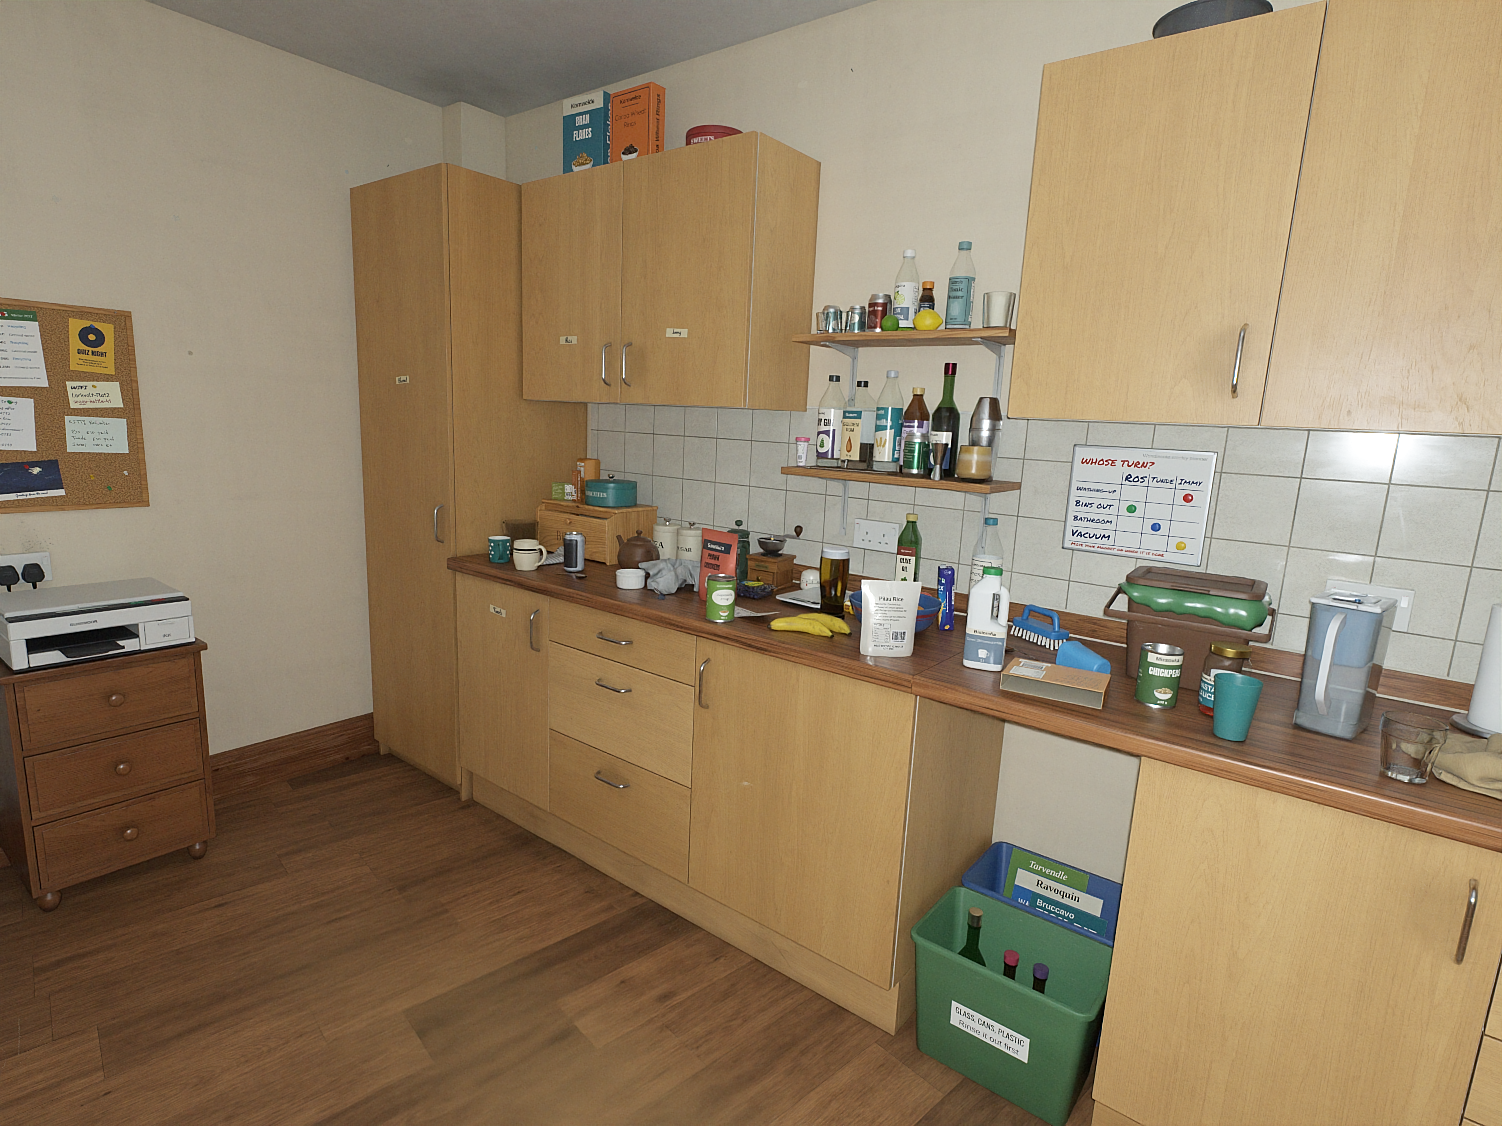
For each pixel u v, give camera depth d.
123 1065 1.708
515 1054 1.783
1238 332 1.488
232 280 2.645
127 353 2.446
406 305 2.710
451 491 2.688
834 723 1.821
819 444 2.340
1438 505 1.582
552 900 2.347
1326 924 1.275
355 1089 1.674
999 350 2.067
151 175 2.436
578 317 2.597
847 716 1.797
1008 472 2.105
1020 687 1.617
